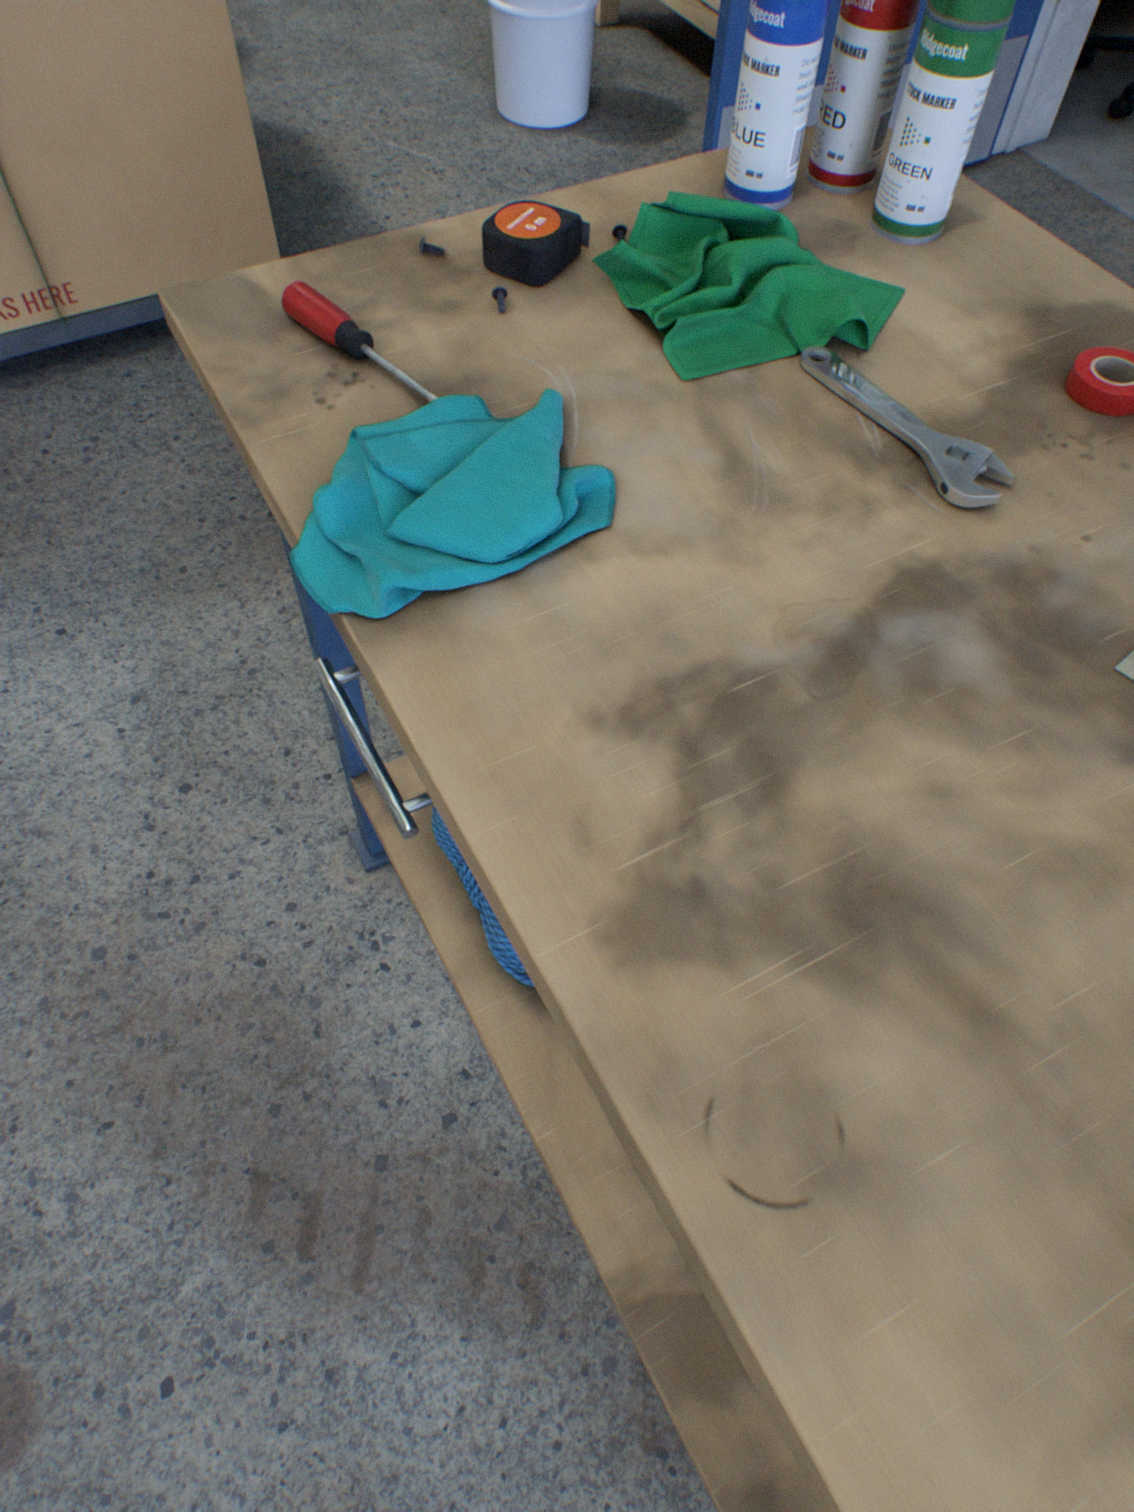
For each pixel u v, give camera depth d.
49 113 1.873
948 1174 0.484
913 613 0.688
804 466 0.772
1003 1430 0.427
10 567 1.911
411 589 0.687
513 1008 1.210
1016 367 0.848
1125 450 0.790
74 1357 1.196
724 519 0.737
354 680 1.251
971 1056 0.516
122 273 2.127
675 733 0.627
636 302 0.889
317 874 1.559
